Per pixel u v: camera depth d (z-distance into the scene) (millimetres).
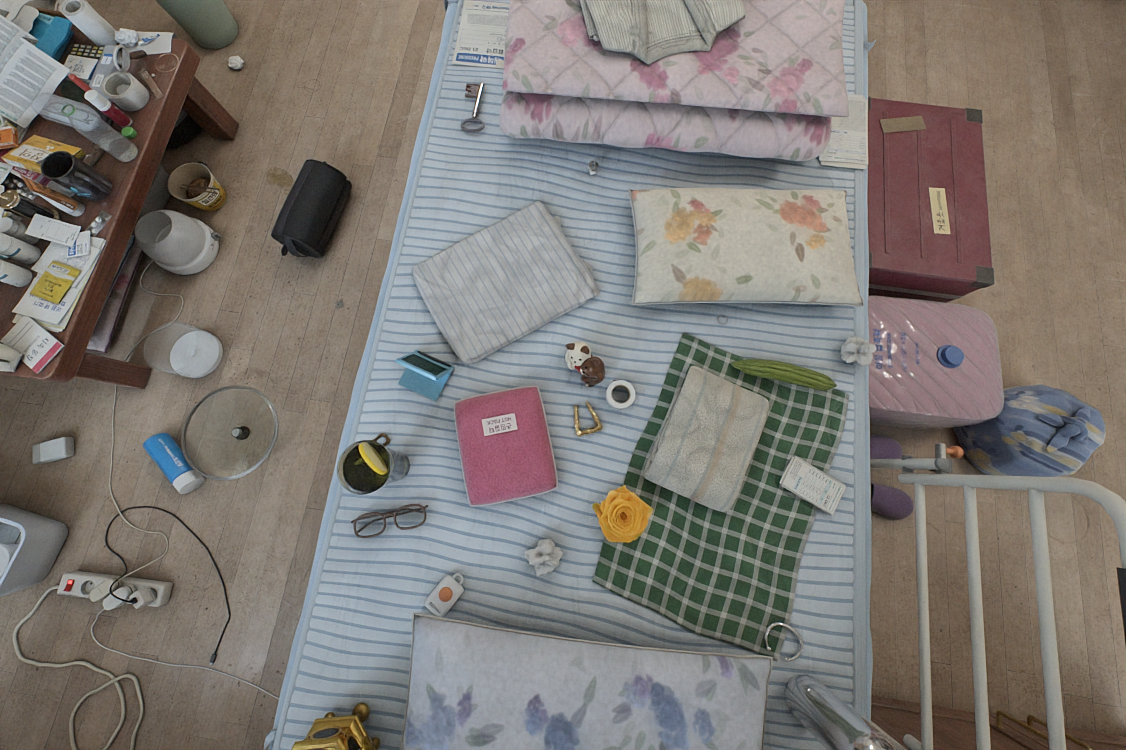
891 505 1285
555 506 823
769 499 822
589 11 847
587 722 650
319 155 1613
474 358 876
